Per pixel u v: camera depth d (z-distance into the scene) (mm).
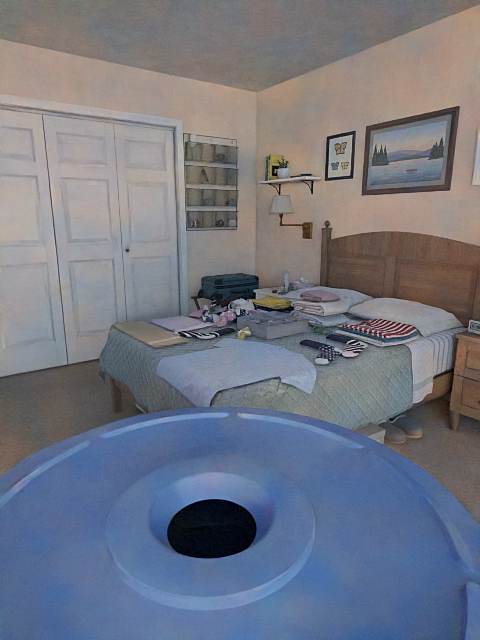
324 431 771
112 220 3666
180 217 3966
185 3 2459
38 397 3039
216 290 3873
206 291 4009
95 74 3332
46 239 3397
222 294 3889
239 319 2565
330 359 1994
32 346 3490
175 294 4151
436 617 422
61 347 3625
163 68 3514
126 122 3580
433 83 2771
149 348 2247
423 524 548
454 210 2769
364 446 733
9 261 3278
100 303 3745
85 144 3430
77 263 3575
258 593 439
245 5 2484
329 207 3626
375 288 3269
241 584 442
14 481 641
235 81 3849
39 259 3396
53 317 3541
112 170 3587
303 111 3721
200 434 776
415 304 2779
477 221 2662
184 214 3978
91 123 3425
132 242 3808
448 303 2812
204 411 868
